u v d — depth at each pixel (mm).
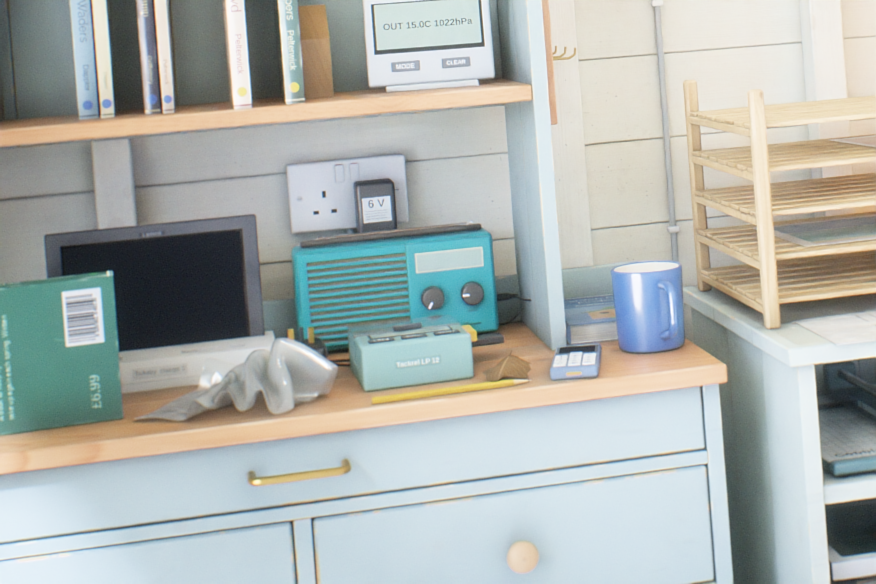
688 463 2012
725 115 2245
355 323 2217
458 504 1954
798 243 2161
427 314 2234
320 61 2184
